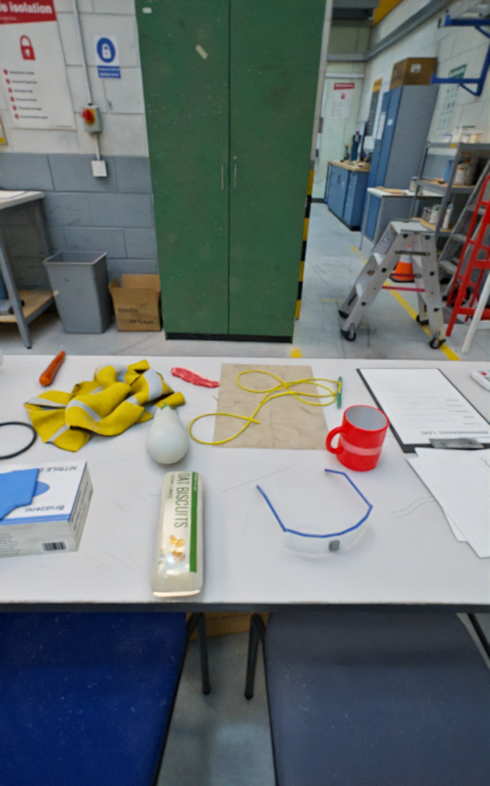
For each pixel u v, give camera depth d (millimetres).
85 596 516
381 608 522
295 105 2061
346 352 2742
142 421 830
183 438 696
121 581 534
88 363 1039
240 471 715
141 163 2634
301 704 636
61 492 576
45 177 2696
